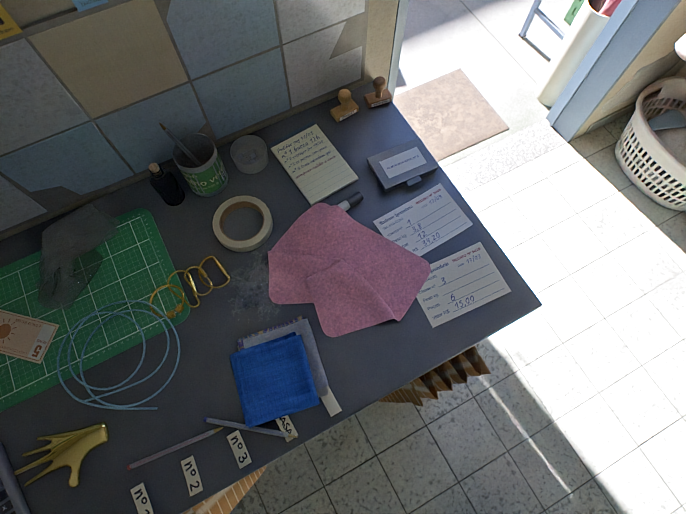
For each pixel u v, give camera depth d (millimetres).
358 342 698
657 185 1713
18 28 482
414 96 1993
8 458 638
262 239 750
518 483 1406
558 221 1757
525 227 1748
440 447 1447
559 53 1774
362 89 892
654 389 1513
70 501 617
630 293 1642
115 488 623
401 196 798
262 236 748
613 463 1428
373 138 846
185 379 678
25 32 514
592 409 1489
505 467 1424
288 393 657
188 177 744
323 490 1402
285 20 673
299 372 665
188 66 659
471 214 783
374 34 798
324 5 685
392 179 792
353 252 755
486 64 2070
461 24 2170
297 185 800
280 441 644
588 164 1858
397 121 861
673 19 1370
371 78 898
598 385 1519
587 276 1669
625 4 1412
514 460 1431
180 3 574
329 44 759
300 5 664
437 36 2140
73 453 631
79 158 703
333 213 764
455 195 798
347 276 723
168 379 676
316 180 803
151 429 652
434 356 689
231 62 691
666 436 1456
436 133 1917
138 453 639
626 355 1557
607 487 1401
